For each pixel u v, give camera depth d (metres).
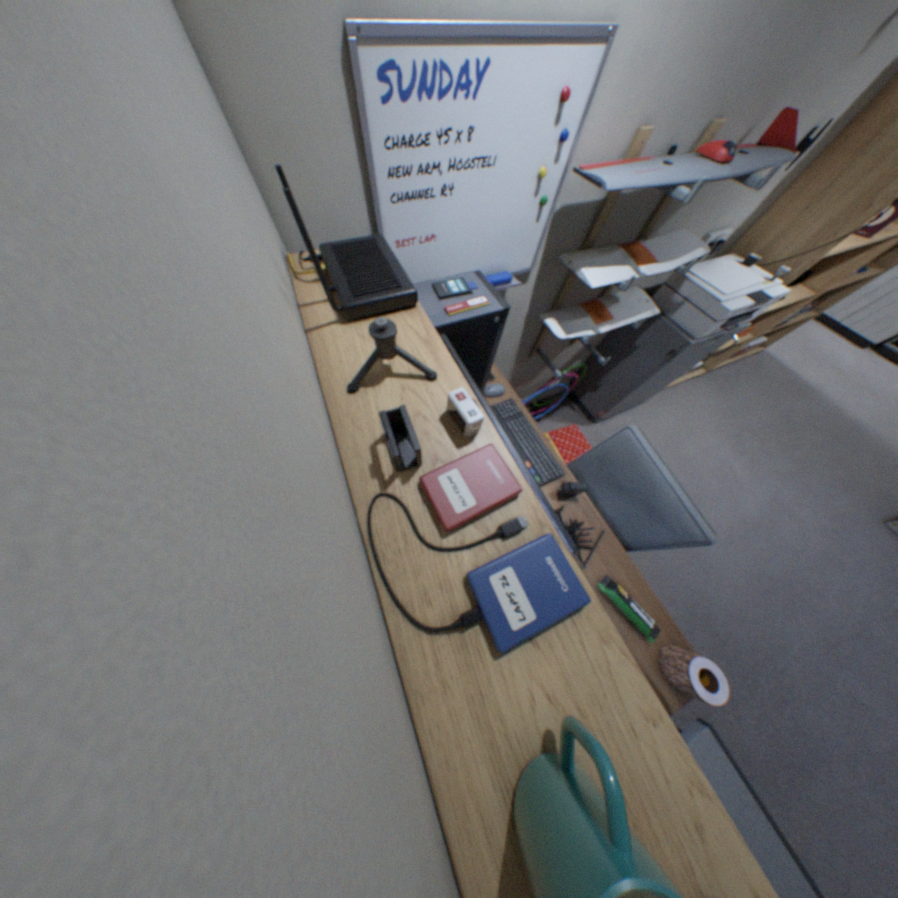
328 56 0.407
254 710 0.071
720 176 0.652
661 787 0.196
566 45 0.489
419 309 0.448
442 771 0.196
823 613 1.391
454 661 0.227
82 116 0.090
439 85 0.470
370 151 0.504
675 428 1.919
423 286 0.694
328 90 0.433
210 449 0.092
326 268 0.459
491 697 0.217
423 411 0.349
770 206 1.133
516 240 0.789
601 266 0.844
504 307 0.665
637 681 0.225
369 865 0.094
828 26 0.641
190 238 0.137
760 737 1.155
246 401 0.132
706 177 0.601
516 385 1.653
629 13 0.493
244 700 0.069
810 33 0.638
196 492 0.079
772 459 1.824
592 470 1.017
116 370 0.067
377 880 0.096
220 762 0.058
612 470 0.925
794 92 0.748
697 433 1.905
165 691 0.052
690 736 0.606
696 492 1.689
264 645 0.083
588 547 0.790
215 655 0.066
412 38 0.417
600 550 0.802
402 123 0.491
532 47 0.475
